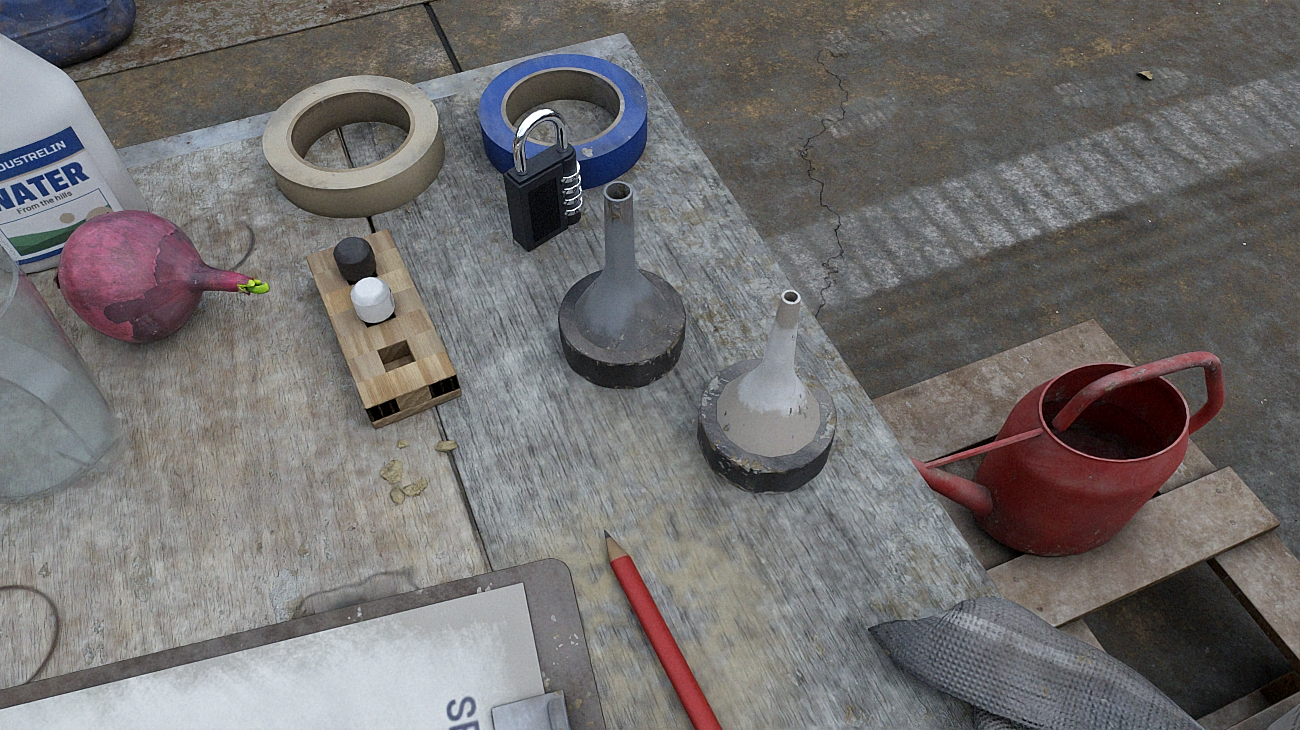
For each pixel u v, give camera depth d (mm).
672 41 2062
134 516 469
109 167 547
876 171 1819
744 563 456
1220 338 1581
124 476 482
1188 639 1274
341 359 527
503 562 455
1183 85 1980
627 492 478
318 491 478
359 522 468
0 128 493
